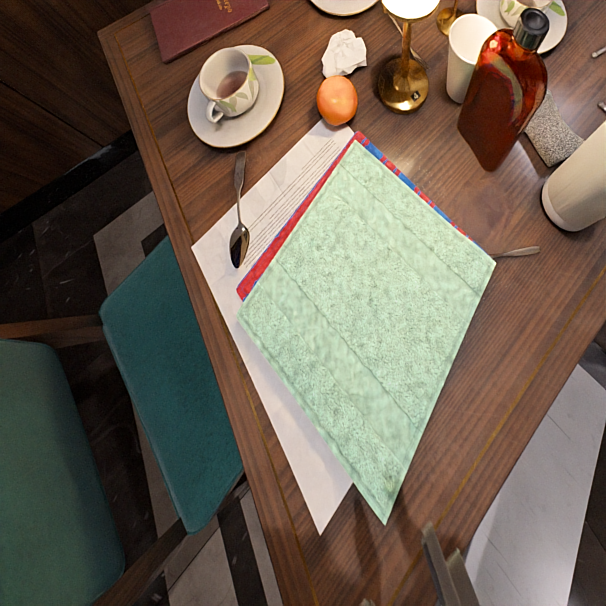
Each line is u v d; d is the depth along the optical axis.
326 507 0.332
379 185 0.463
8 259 1.217
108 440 0.985
